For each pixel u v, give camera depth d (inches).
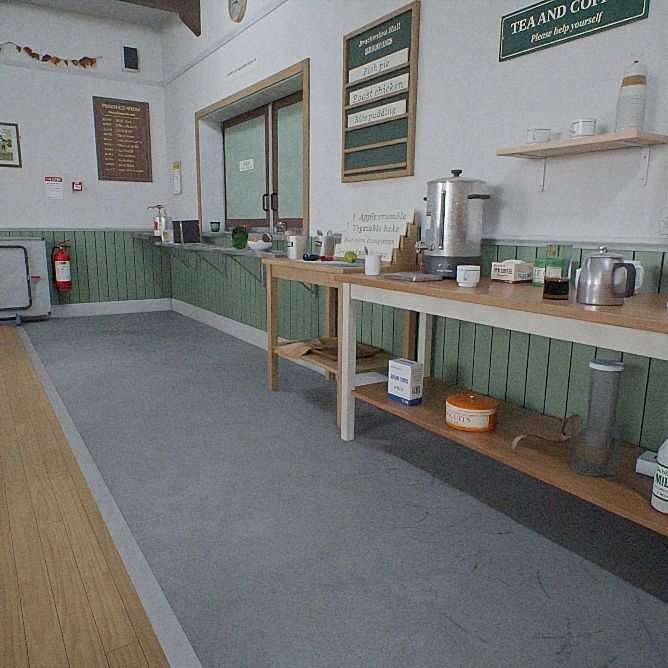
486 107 93.15
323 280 107.33
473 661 49.60
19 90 207.90
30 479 84.07
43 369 147.23
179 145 224.88
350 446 97.83
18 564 63.09
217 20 181.57
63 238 224.11
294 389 131.62
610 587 60.02
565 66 80.47
